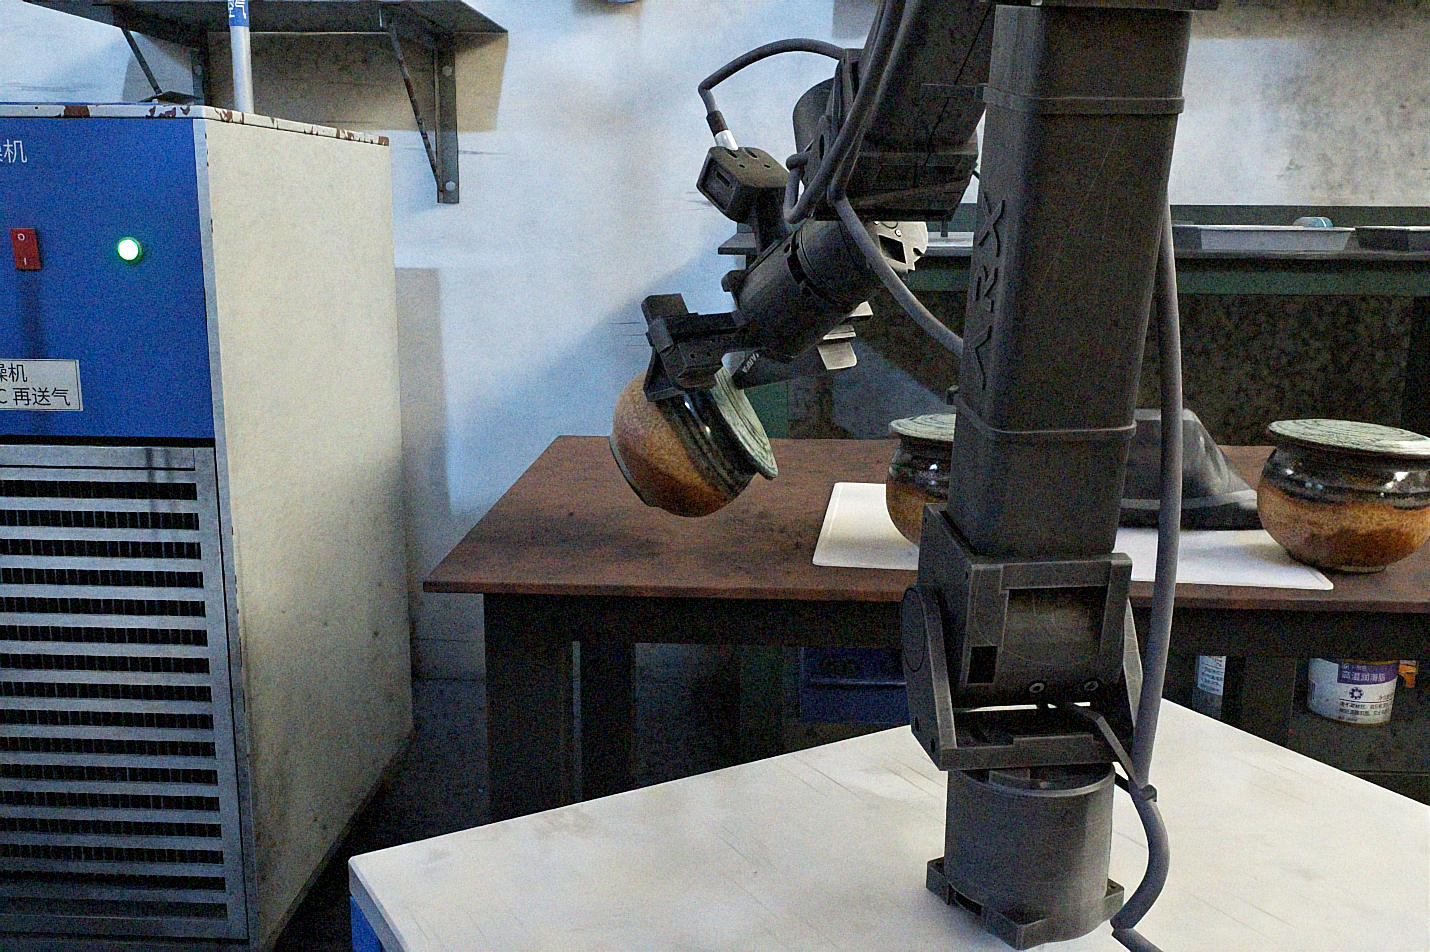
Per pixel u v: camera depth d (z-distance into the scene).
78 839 1.378
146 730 1.349
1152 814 0.466
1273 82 2.113
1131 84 0.414
